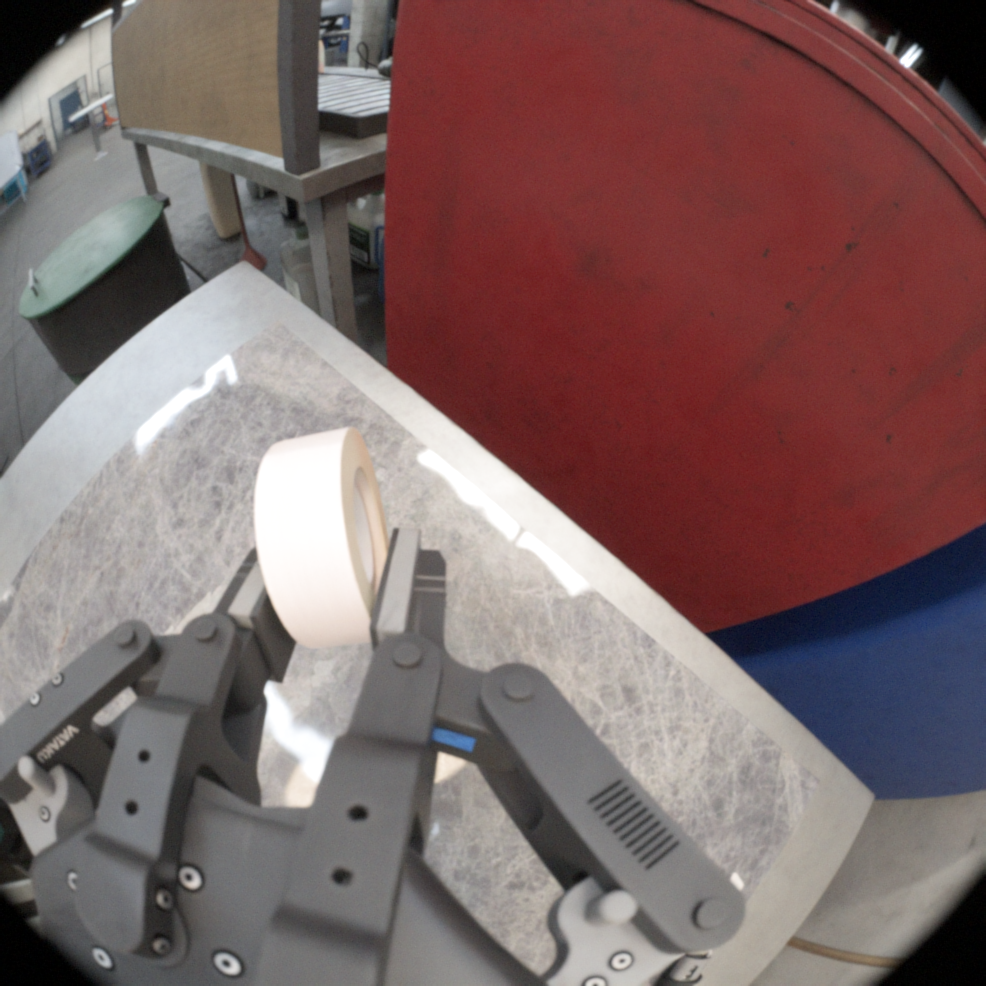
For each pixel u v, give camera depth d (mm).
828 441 260
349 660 234
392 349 624
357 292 1182
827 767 234
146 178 919
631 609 273
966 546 227
